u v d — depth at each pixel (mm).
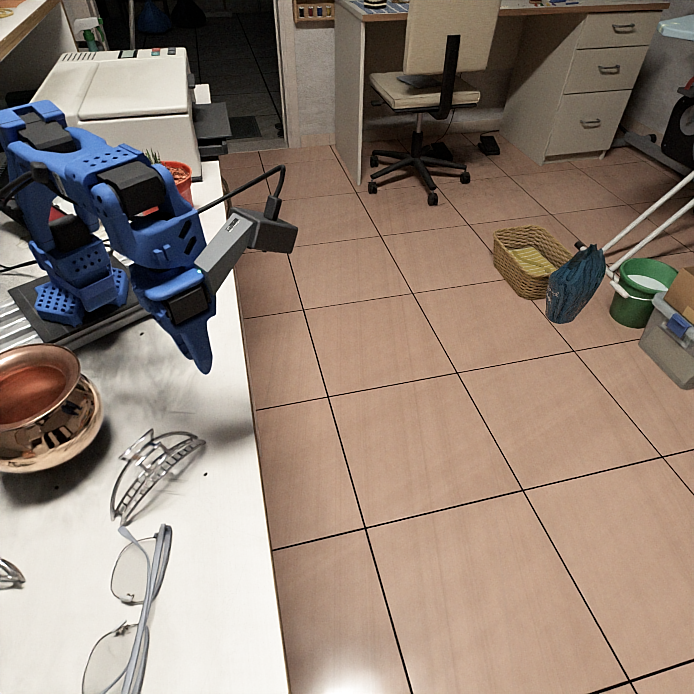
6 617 378
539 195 2464
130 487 444
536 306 1818
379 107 2840
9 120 388
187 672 353
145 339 609
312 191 2474
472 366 1587
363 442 1367
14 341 560
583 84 2429
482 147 2852
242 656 361
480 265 2007
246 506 447
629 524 1199
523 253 1944
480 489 1264
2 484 461
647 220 2290
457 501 1239
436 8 1821
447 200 2417
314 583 1091
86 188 326
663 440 1382
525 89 2734
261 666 356
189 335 387
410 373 1561
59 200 847
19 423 393
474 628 1028
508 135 2971
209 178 940
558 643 1009
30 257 738
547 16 2462
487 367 1586
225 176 2591
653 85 2909
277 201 379
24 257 738
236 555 415
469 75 2840
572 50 2331
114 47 4564
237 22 5424
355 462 1320
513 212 2336
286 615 1043
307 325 1729
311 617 1041
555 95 2500
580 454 1345
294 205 2365
